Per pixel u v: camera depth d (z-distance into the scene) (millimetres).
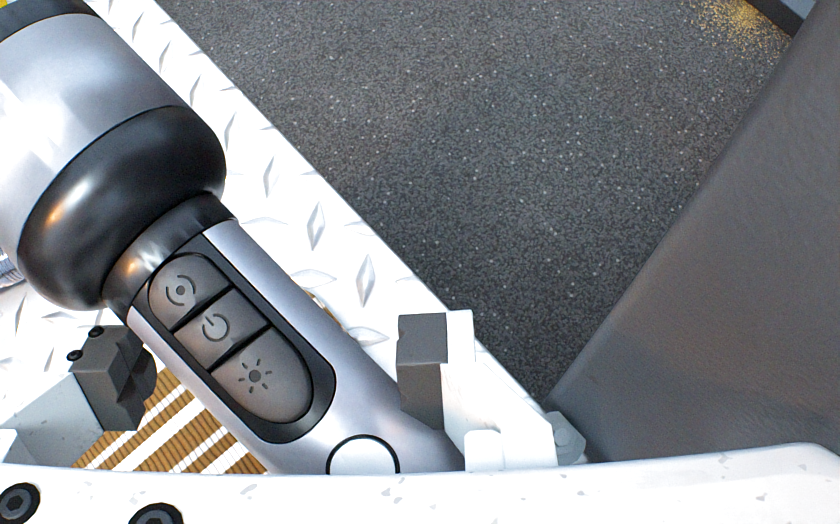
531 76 1305
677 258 102
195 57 354
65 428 119
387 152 1275
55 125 105
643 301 125
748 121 69
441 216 1223
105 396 123
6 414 107
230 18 1428
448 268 1190
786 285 81
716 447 145
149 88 119
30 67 106
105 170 106
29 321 311
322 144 1294
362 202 1246
